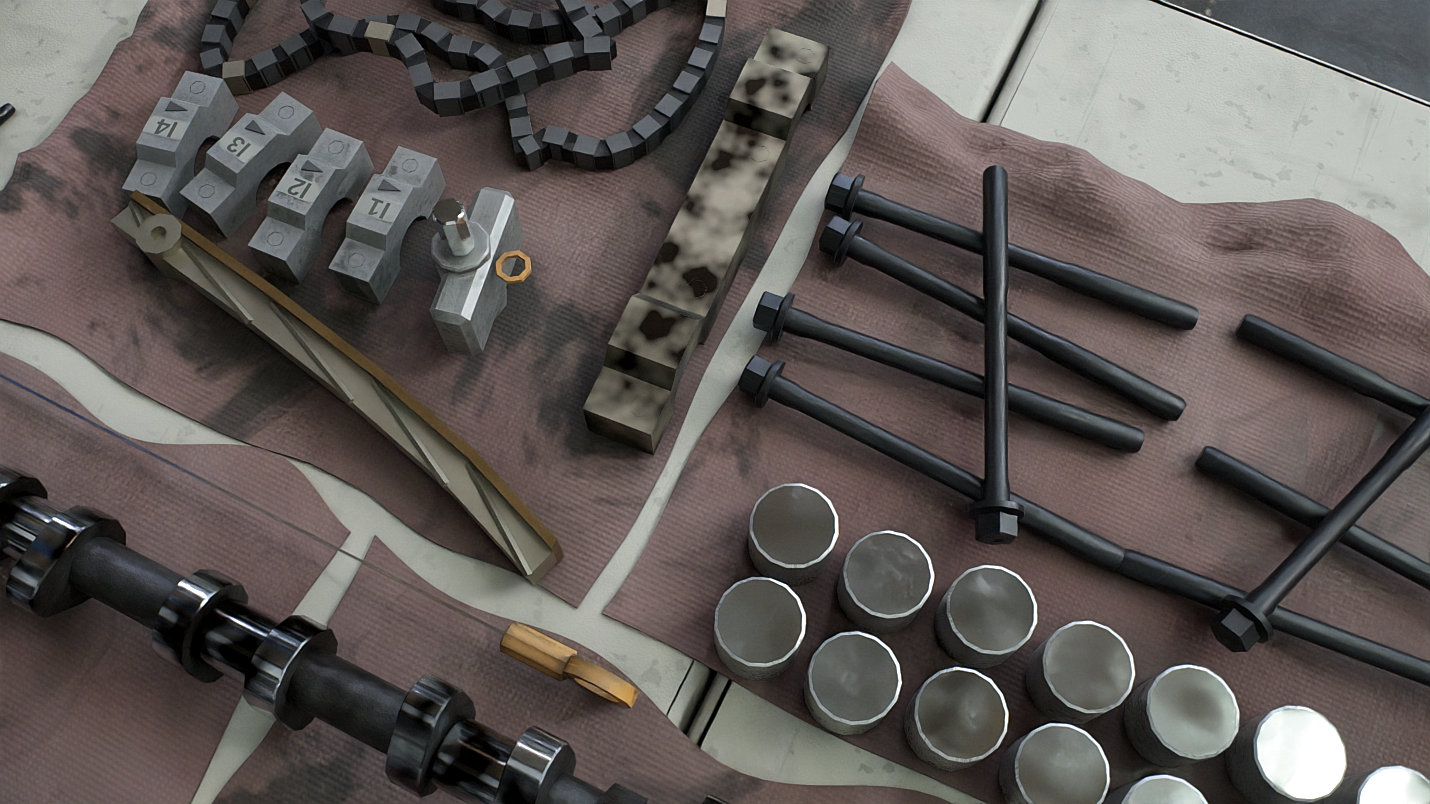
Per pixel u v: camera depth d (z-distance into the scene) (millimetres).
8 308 508
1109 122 545
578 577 463
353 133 541
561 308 507
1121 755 437
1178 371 496
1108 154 538
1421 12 1687
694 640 454
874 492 476
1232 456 482
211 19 552
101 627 455
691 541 469
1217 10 1687
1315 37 1669
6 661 450
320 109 546
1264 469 480
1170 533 469
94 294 510
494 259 474
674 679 450
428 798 432
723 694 448
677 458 483
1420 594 459
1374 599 459
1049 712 437
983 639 427
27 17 570
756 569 464
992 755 438
